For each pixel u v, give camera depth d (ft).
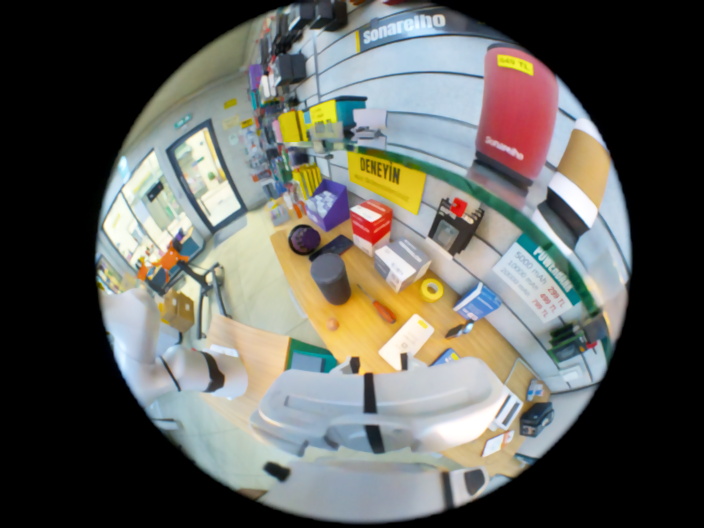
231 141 4.473
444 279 1.341
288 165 2.669
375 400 0.237
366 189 1.563
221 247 6.110
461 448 0.336
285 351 1.102
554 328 0.412
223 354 0.814
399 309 1.235
